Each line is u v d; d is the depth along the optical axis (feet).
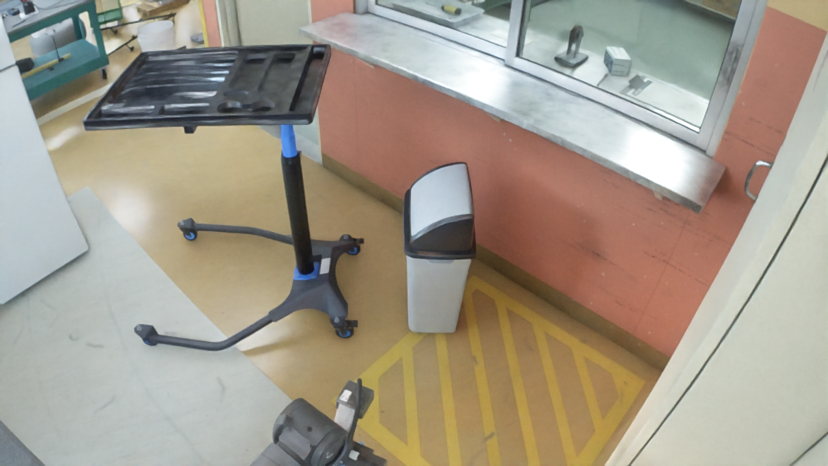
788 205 1.235
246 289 7.892
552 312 7.764
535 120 5.444
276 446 1.935
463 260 6.363
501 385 6.843
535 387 6.825
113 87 5.475
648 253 6.250
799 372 1.415
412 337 7.365
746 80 4.449
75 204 9.209
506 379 6.911
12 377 6.387
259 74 5.678
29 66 12.012
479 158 7.390
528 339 7.397
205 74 5.774
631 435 2.595
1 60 5.662
